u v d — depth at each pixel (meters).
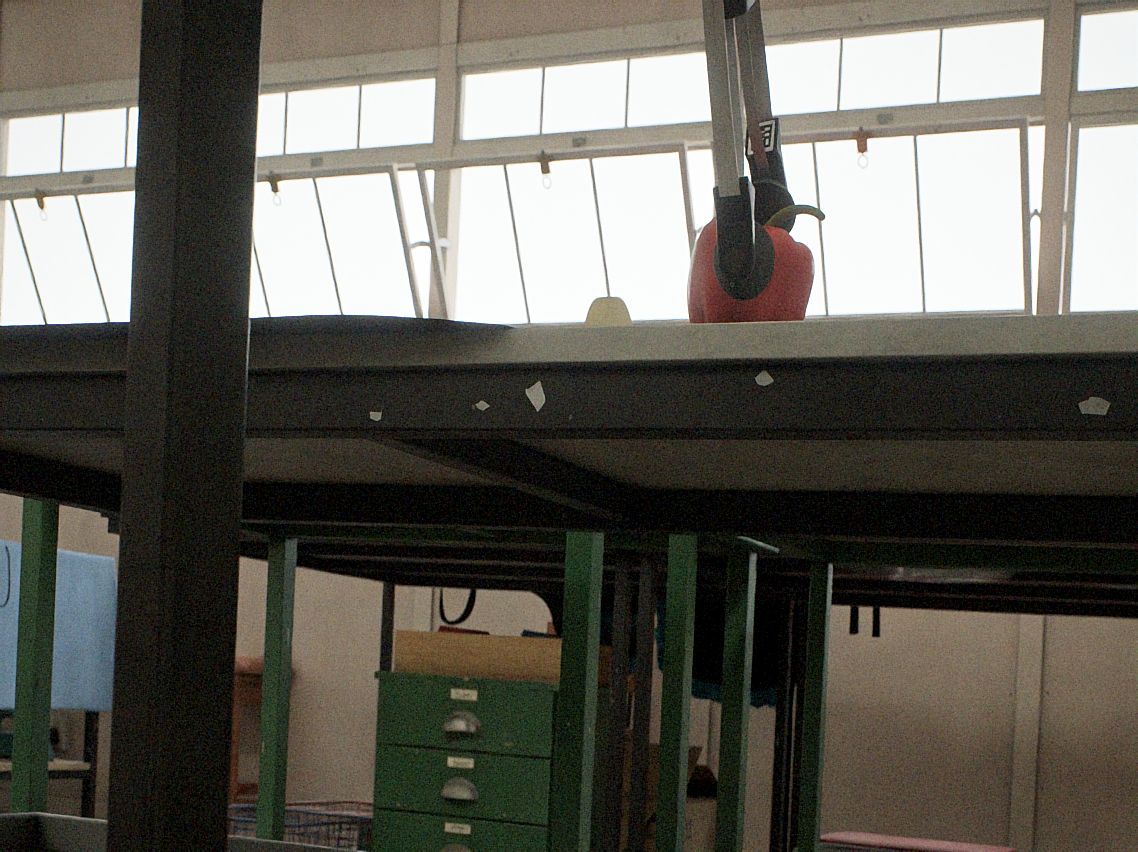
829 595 2.188
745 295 1.016
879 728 5.724
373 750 6.541
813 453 1.293
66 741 7.142
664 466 1.422
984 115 5.584
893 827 5.701
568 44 6.211
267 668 2.520
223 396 0.649
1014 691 5.540
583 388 1.020
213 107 0.641
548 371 1.030
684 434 1.005
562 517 1.615
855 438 0.975
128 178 7.038
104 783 7.078
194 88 0.634
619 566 3.759
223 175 0.645
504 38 6.331
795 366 0.966
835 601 4.967
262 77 6.766
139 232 0.650
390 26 6.535
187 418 0.638
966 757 5.603
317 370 1.096
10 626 5.698
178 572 0.638
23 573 2.037
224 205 0.646
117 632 0.655
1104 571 2.036
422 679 3.927
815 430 0.961
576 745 1.735
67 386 1.183
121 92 7.056
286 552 2.512
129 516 0.650
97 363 1.157
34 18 7.265
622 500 1.555
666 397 0.998
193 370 0.639
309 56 6.687
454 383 1.056
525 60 6.297
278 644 2.512
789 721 5.119
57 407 1.186
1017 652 5.537
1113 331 0.882
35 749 2.036
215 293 0.645
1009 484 1.382
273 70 6.744
